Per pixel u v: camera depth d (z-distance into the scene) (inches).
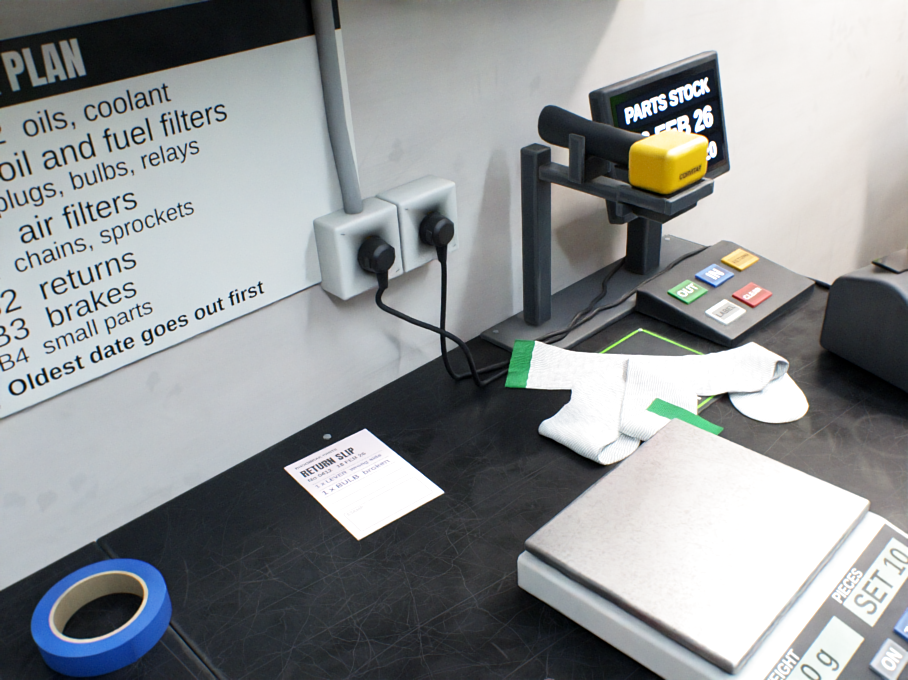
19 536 32.95
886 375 40.68
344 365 41.25
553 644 29.51
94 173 29.83
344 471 37.71
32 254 29.37
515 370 43.26
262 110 33.33
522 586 31.00
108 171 30.13
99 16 28.41
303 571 32.94
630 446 38.01
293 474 37.72
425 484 36.71
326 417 41.21
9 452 31.53
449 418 40.64
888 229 83.13
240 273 35.23
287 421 40.05
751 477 32.38
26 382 30.78
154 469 36.03
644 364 43.21
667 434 34.80
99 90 28.98
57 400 32.08
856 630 27.56
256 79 32.71
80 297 31.03
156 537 34.92
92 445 33.70
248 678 28.99
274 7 32.18
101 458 34.17
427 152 40.10
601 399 40.91
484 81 40.97
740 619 26.90
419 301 43.18
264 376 38.23
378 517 35.16
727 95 55.68
